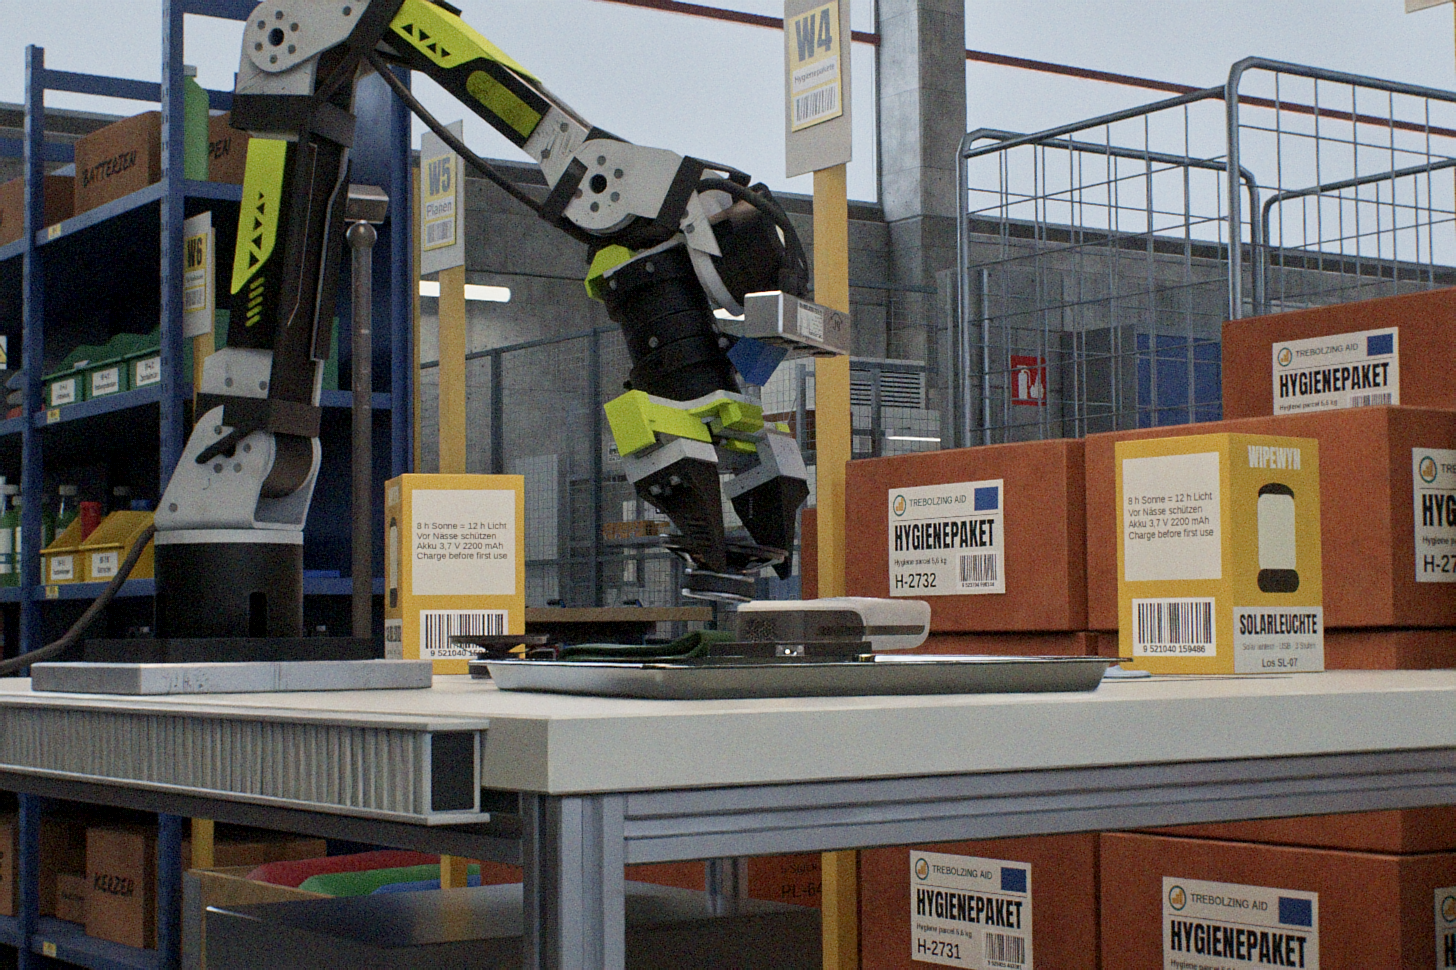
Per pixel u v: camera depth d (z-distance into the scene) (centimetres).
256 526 155.0
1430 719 133.6
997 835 117.2
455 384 371.2
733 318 1848.9
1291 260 2213.1
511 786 105.2
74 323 633.8
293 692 149.9
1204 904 236.4
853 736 111.5
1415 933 218.2
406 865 436.6
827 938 289.7
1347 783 132.1
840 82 291.1
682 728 106.4
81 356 517.7
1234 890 233.2
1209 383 995.1
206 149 463.1
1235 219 409.9
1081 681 132.8
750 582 144.5
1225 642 172.6
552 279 1765.5
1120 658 132.2
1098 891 250.7
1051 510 253.9
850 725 111.5
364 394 230.9
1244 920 232.0
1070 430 1001.5
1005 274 993.7
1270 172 2216.4
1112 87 2110.0
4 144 592.8
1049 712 118.2
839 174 294.8
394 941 172.8
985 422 978.1
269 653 152.2
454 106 1740.9
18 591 518.5
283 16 155.5
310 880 408.0
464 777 106.4
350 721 111.3
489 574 209.6
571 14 1801.2
